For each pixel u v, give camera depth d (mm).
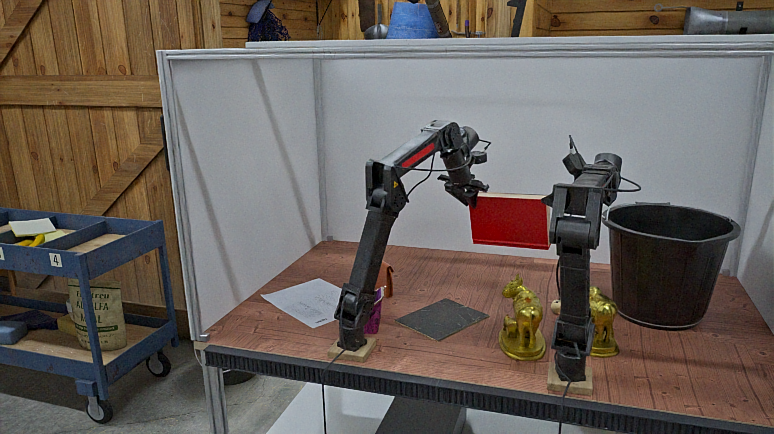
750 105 1753
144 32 2597
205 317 1576
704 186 1851
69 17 2695
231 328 1591
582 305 1220
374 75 2062
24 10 2739
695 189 1862
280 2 5399
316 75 2108
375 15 6024
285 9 5518
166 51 1317
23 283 3246
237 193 1684
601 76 1851
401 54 1166
